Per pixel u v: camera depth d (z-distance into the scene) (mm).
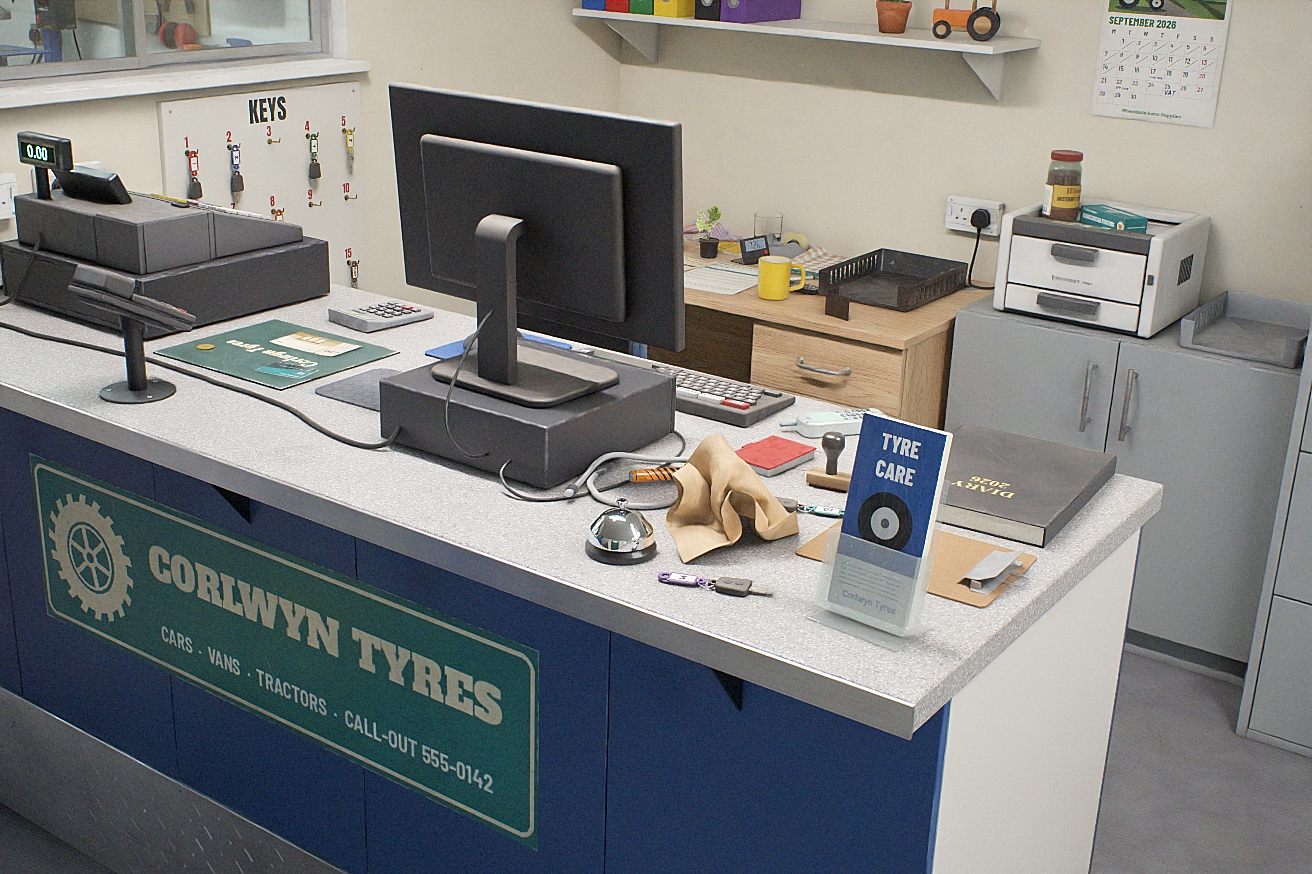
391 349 2512
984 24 3661
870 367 3571
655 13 4091
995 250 4001
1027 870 1980
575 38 4356
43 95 2989
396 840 2208
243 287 2659
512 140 2001
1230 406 3299
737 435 2183
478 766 2057
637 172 1888
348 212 3763
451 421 2021
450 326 2667
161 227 2527
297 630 2218
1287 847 2901
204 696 2406
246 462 2021
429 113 2080
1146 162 3711
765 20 4018
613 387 2084
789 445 2108
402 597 2062
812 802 1731
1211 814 2998
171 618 2403
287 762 2319
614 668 1861
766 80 4273
